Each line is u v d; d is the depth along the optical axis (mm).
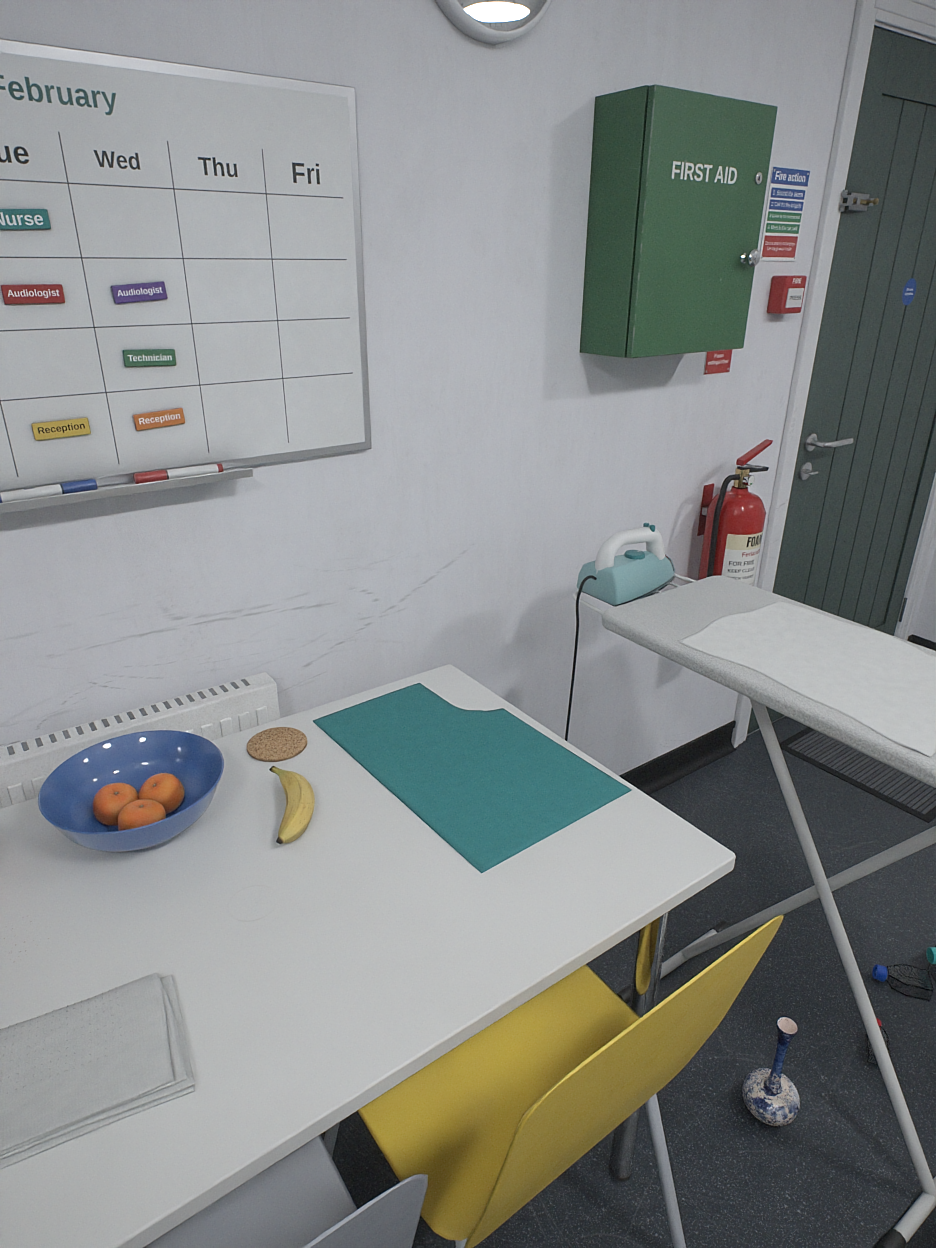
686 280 1572
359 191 1268
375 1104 1041
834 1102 1508
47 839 1103
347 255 1292
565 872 1045
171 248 1138
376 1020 839
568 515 1818
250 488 1348
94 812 1105
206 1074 783
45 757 1218
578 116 1473
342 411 1382
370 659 1625
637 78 1520
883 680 1220
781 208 1878
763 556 2345
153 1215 667
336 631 1552
